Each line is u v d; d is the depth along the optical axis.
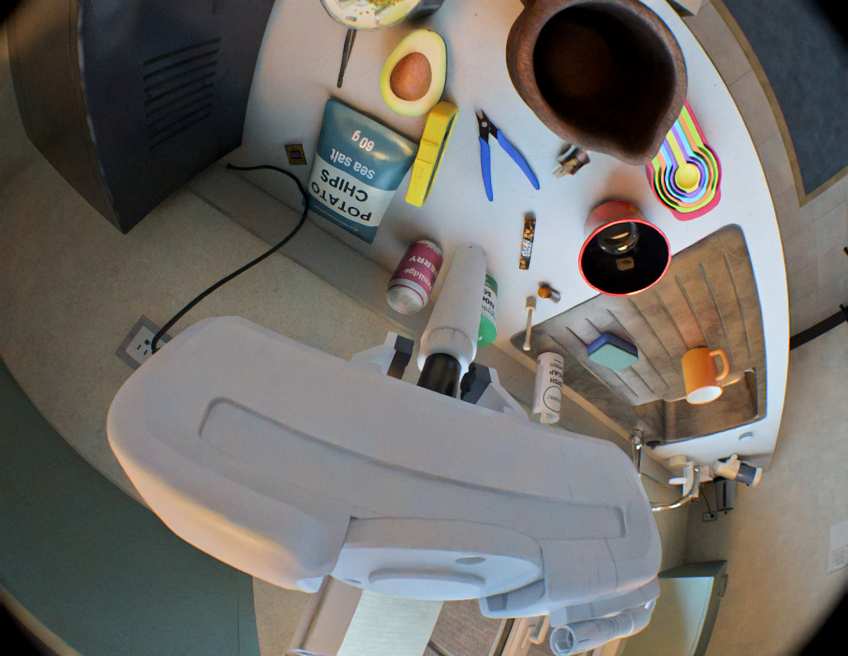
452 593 0.056
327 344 0.466
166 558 0.151
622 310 0.439
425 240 0.468
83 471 0.162
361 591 0.343
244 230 0.457
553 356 0.579
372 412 0.086
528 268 0.440
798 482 0.525
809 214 0.493
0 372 0.106
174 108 0.206
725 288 0.310
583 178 0.306
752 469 0.607
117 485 0.205
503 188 0.360
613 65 0.179
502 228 0.410
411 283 0.408
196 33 0.149
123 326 0.292
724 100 0.144
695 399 0.417
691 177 0.205
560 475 0.087
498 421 0.103
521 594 0.061
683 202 0.224
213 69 0.214
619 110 0.169
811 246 0.567
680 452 0.829
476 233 0.433
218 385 0.070
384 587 0.057
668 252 0.257
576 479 0.087
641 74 0.134
